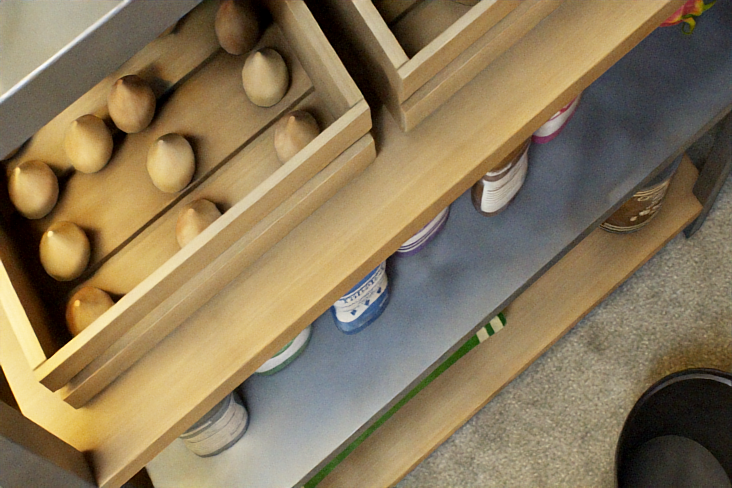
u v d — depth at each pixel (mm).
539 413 1663
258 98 807
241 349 781
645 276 1712
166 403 775
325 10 856
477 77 828
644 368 1667
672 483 1606
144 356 787
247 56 846
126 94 799
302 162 725
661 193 1512
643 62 1255
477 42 791
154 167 788
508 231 1209
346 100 734
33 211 797
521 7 796
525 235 1206
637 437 1571
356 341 1189
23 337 705
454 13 838
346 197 809
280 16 813
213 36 855
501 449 1653
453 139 814
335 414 1167
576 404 1662
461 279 1198
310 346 1193
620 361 1675
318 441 1159
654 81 1246
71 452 737
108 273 802
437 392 1568
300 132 776
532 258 1197
